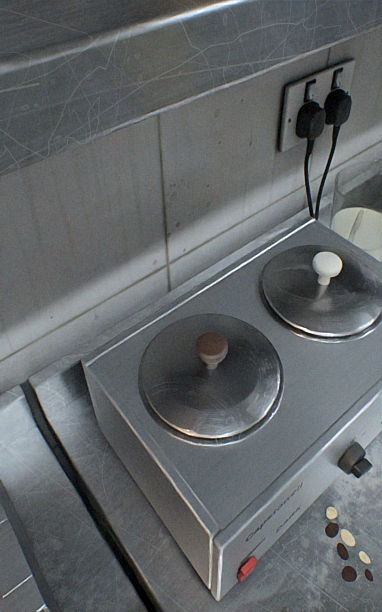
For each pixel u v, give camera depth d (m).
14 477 0.550
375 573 0.479
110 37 0.136
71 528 0.511
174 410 0.437
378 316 0.524
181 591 0.470
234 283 0.565
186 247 0.665
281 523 0.458
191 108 0.544
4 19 0.142
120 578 0.478
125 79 0.146
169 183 0.581
